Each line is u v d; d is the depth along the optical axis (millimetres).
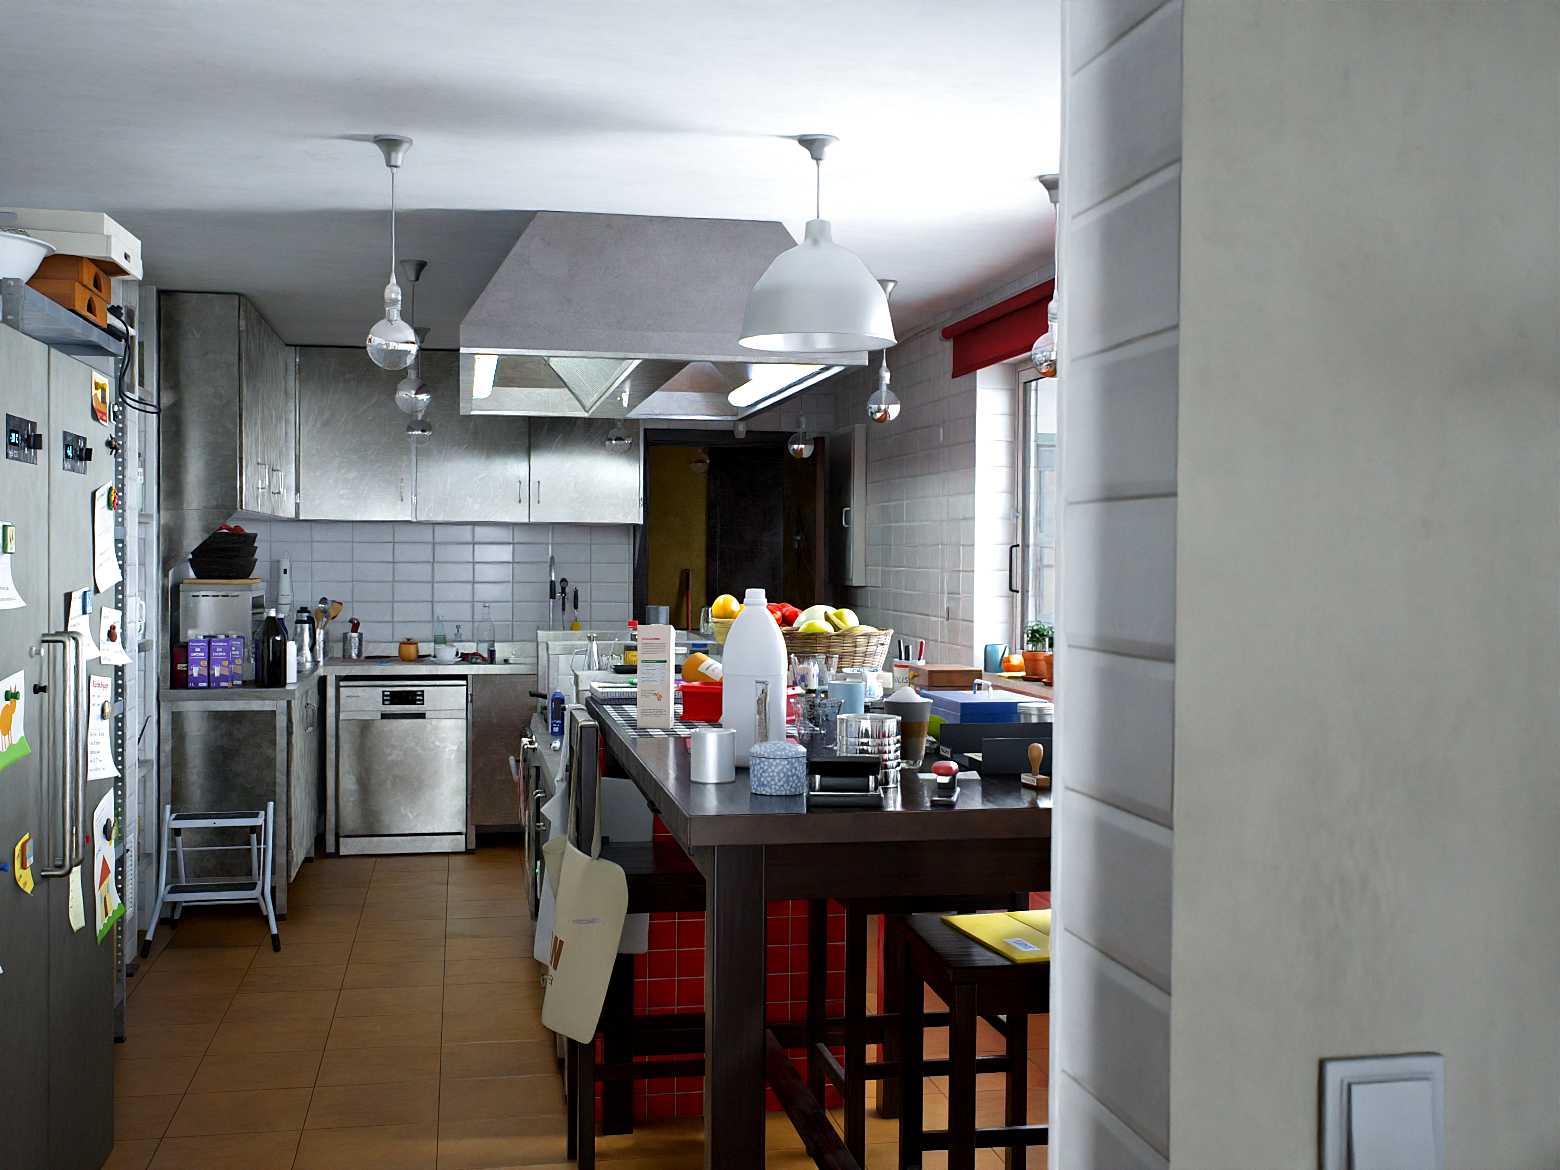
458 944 6096
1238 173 991
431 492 8098
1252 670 999
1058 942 1177
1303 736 1007
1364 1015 1019
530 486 8190
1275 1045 1007
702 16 3048
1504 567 1032
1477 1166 1037
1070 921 1157
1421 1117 1009
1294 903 1008
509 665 7880
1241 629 997
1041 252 5400
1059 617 1174
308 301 6600
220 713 6400
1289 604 1003
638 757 2956
